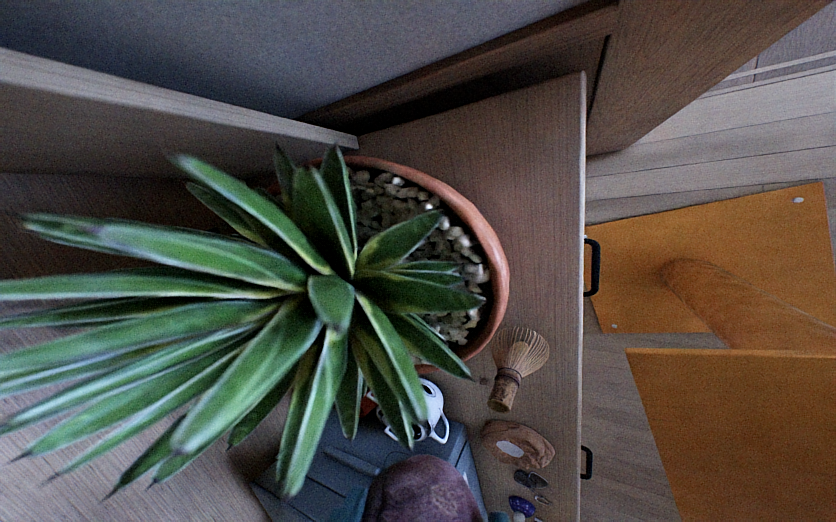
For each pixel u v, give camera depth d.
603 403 1.296
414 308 0.162
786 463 0.279
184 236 0.097
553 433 0.368
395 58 0.213
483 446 0.445
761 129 0.750
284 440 0.160
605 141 0.681
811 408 0.252
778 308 0.538
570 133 0.231
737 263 0.873
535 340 0.324
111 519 0.319
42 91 0.133
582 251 0.265
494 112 0.250
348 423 0.200
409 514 0.165
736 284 0.674
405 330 0.195
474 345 0.210
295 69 0.212
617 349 1.165
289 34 0.172
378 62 0.216
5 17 0.136
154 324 0.117
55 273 0.285
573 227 0.258
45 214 0.094
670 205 0.900
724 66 0.282
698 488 0.333
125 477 0.127
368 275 0.189
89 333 0.102
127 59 0.178
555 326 0.306
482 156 0.270
